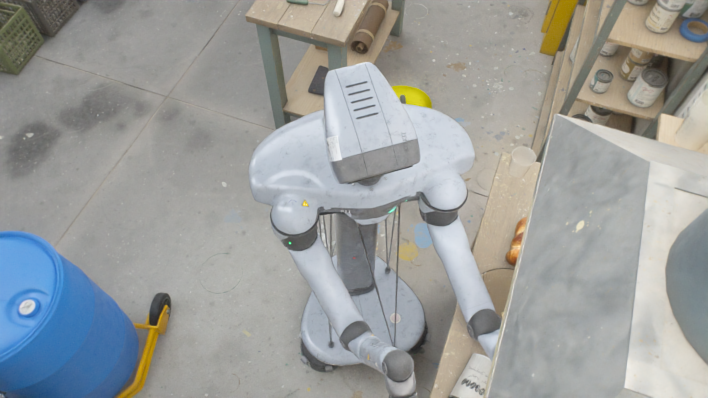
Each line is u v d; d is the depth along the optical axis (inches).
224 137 131.13
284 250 114.83
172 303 108.72
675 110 86.30
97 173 125.76
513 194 80.31
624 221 33.56
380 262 101.59
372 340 58.91
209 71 142.93
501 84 139.70
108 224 118.50
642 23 82.67
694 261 27.35
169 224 118.39
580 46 99.04
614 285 31.42
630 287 30.21
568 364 31.39
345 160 50.48
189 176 125.12
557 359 32.43
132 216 119.54
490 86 139.36
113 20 153.88
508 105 135.89
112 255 114.50
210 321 106.67
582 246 35.99
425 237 116.19
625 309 29.69
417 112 63.12
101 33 151.04
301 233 58.17
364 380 100.44
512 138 130.32
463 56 145.20
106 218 119.32
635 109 90.94
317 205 58.62
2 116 135.19
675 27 82.15
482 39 148.64
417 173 58.37
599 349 29.86
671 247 30.79
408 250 114.59
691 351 27.99
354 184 57.72
